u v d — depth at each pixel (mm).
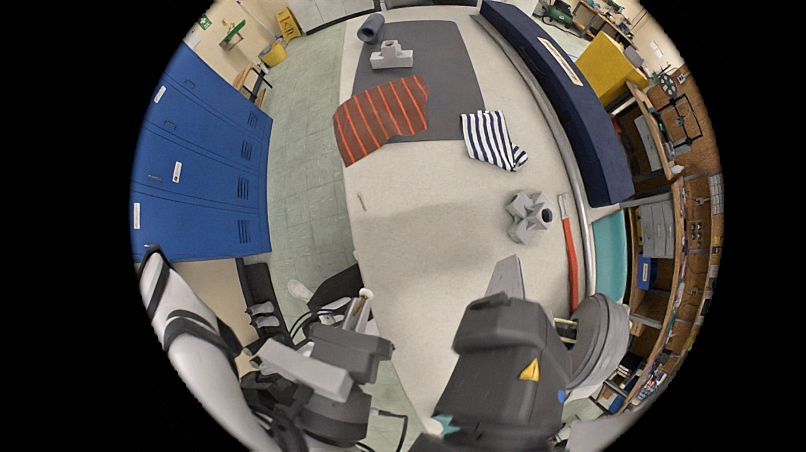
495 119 344
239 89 729
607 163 271
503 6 346
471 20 417
